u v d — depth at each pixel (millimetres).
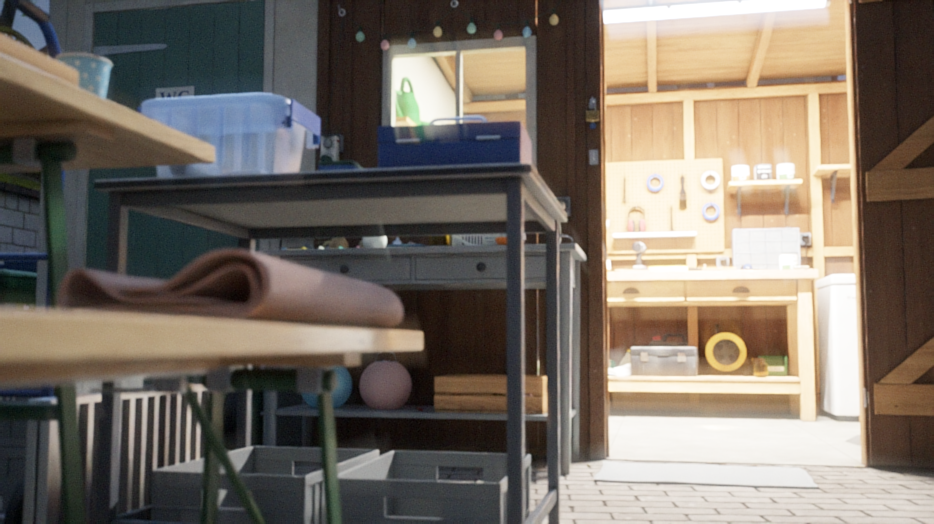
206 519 1065
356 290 1034
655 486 2830
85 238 4053
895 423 3211
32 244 6610
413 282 3257
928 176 3218
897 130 3288
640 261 5751
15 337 457
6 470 1881
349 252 3277
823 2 4587
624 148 6139
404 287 3470
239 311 805
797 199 5871
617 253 6039
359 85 3838
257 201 1534
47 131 1125
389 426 3677
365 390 3370
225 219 1947
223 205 1748
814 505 2517
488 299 3637
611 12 4807
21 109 1072
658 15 4766
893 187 3260
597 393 3501
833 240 5801
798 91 5878
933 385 3157
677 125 6077
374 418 3695
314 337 873
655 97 6072
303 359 1029
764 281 5276
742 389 5260
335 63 3869
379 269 3287
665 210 5969
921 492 2729
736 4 4671
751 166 5951
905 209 3256
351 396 3724
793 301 5245
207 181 1530
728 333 5592
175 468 1691
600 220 3557
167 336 603
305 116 1645
